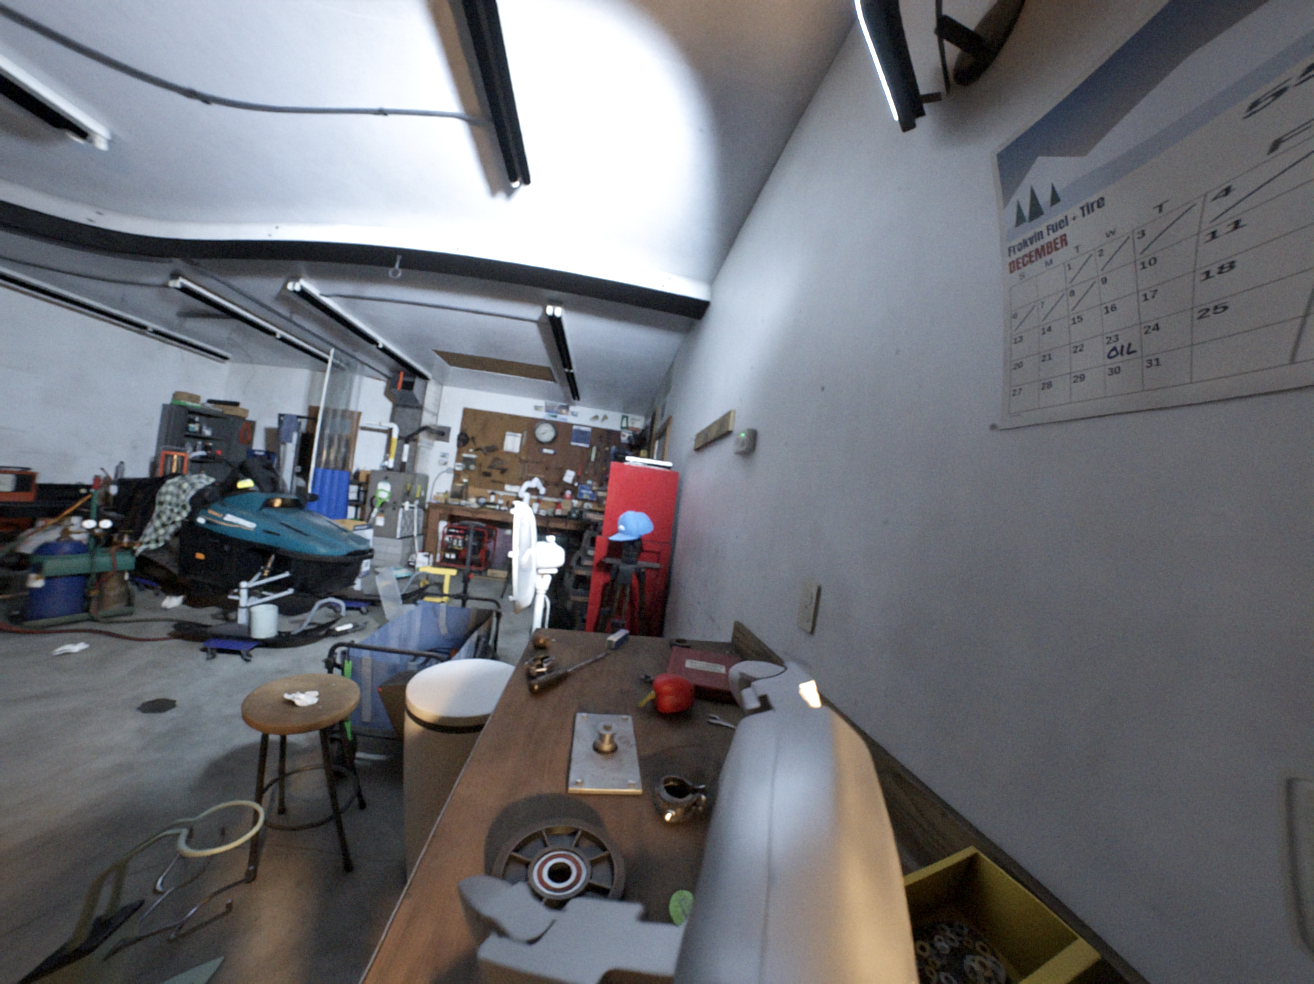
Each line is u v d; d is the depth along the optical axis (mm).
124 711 1167
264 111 1023
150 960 609
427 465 5190
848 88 757
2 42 973
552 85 1030
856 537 653
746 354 1382
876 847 58
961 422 460
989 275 419
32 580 1530
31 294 2571
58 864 731
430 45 860
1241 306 188
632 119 1152
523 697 652
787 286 1073
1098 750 245
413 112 1101
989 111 383
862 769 78
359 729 1568
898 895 54
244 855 822
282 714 855
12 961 621
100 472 3125
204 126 1070
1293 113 190
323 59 868
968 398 452
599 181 1465
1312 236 176
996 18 351
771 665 162
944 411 490
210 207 1502
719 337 1816
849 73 748
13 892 696
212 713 1344
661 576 2183
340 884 847
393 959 211
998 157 381
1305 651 162
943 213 494
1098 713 254
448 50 883
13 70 1008
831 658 671
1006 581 375
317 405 5003
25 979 459
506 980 61
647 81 999
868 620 592
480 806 394
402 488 4548
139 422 3482
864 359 684
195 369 4151
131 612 1868
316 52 848
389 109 1079
